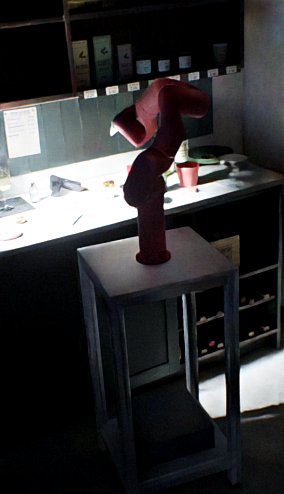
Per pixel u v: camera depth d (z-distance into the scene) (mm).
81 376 2839
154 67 3186
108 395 2931
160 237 2227
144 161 2032
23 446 2839
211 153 3390
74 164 3140
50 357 2734
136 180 2068
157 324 2944
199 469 2441
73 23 2934
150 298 2106
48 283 2618
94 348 2557
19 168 3026
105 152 3204
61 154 3100
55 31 2749
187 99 2028
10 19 2617
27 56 2885
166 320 2951
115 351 2131
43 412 2796
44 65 2933
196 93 2050
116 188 3040
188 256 2285
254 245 3335
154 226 2203
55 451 2794
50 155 3076
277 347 3375
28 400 2751
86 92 2762
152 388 3135
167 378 3159
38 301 2623
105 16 2993
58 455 2770
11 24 2543
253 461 2653
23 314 2610
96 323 2513
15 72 2883
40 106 2984
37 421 2796
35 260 2550
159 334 2967
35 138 3015
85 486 2597
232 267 2180
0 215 2798
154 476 2410
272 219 3147
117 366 2153
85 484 2607
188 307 2627
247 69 3404
